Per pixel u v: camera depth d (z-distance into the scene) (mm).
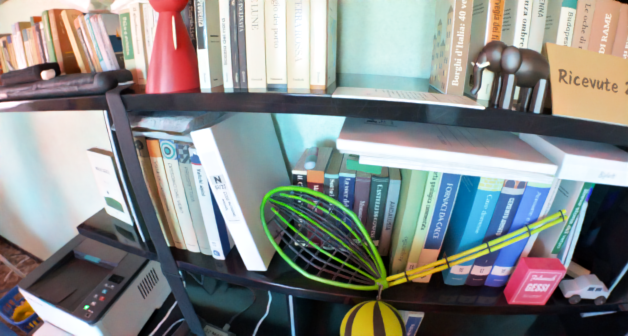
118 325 606
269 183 617
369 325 394
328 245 609
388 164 360
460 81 355
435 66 432
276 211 574
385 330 386
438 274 525
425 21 547
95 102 436
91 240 804
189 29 487
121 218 681
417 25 555
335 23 438
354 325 406
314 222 575
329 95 346
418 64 589
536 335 657
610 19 262
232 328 763
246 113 555
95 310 554
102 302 581
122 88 441
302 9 347
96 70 565
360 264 536
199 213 538
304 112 362
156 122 458
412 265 492
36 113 950
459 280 485
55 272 665
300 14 351
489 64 302
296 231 578
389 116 340
